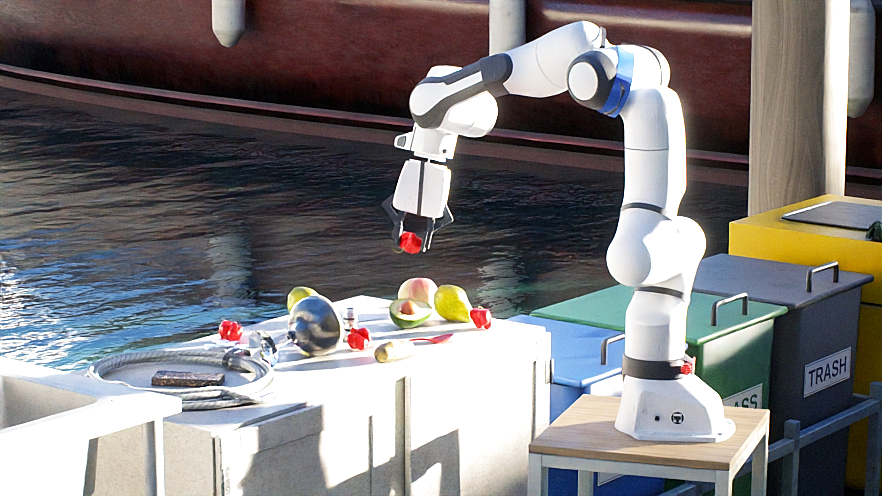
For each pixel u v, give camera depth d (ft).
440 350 14.470
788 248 19.441
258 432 12.868
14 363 13.088
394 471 14.000
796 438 17.606
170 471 12.907
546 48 13.831
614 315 17.141
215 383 13.562
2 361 13.134
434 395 14.157
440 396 14.207
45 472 11.989
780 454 17.430
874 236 18.913
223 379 13.696
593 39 13.714
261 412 13.039
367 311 15.544
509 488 14.935
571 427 13.899
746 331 17.018
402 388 13.956
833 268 18.246
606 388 15.580
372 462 13.730
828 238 19.174
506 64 13.961
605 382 15.557
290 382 13.700
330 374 13.886
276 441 13.001
